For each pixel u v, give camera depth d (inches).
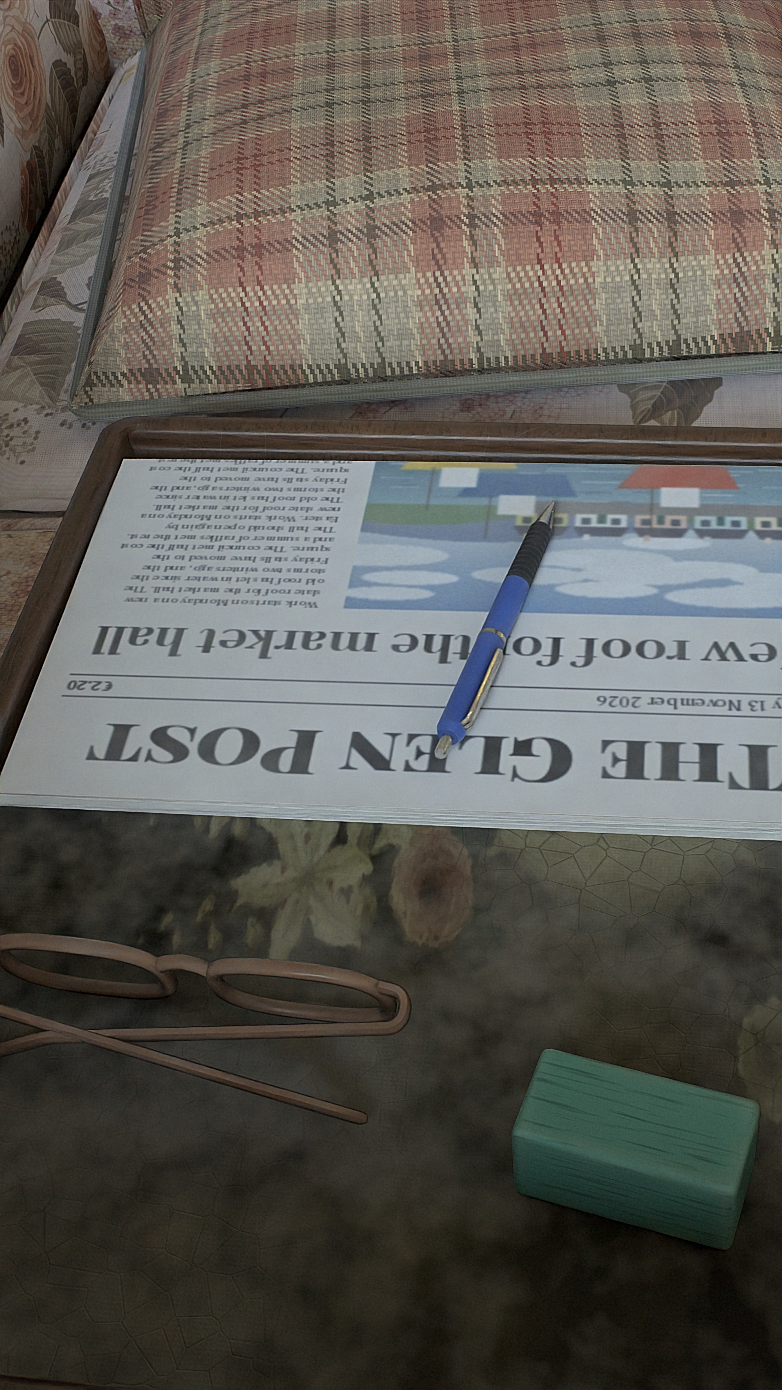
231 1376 17.99
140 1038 19.97
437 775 23.56
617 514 27.27
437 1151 19.72
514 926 21.94
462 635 25.53
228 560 27.16
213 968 20.12
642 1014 20.85
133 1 48.16
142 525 27.96
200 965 20.26
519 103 34.57
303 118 34.97
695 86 34.80
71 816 23.86
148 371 33.79
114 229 38.88
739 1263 18.47
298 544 27.32
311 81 36.19
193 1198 19.52
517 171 33.32
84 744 24.48
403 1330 18.22
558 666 24.91
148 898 22.71
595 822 22.86
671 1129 18.33
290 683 25.06
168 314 33.55
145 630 26.12
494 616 25.18
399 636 25.61
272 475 28.66
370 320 33.55
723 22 36.77
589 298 33.36
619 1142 18.26
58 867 23.21
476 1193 19.31
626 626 25.41
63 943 20.26
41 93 44.33
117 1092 20.60
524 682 24.72
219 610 26.33
